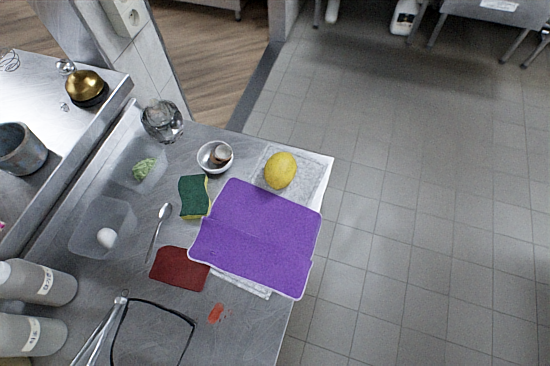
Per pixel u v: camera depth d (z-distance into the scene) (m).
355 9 2.441
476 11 1.845
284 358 1.307
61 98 0.699
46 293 0.556
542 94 1.967
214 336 0.591
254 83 2.078
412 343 1.318
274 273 0.640
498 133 1.828
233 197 0.728
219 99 2.019
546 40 1.873
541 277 1.429
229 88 2.064
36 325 0.523
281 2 1.998
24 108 0.688
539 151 1.760
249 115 1.946
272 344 0.582
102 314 0.616
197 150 0.799
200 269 0.642
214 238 0.680
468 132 1.837
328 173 0.755
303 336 1.345
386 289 1.428
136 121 0.852
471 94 1.980
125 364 0.572
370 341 1.327
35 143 0.580
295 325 1.367
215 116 1.951
